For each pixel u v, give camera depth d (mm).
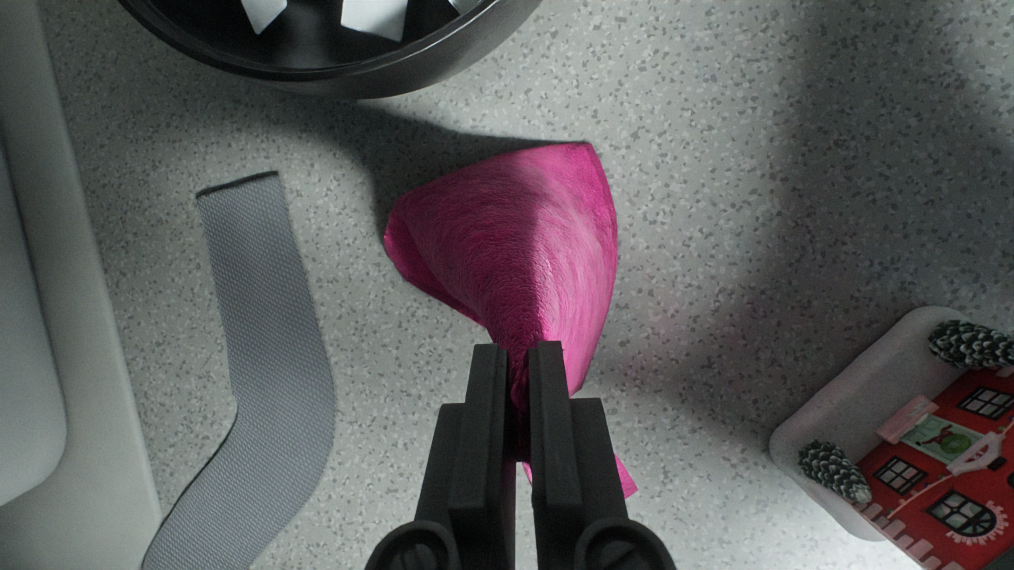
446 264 144
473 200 157
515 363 90
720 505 216
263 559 261
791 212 206
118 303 271
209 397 263
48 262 279
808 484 198
